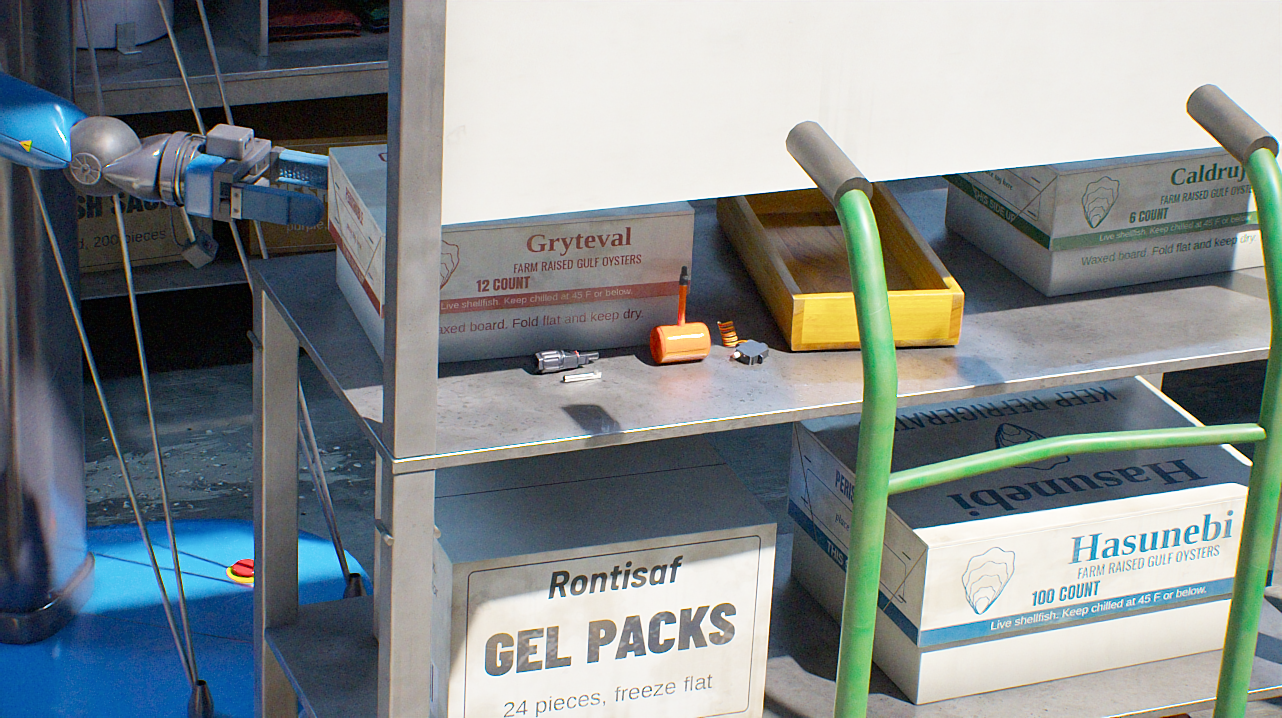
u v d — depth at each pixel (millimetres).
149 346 4613
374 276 2523
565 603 2629
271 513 2809
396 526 2411
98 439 4316
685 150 2415
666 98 2390
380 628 2478
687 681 2709
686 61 2383
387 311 2358
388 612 2451
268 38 4400
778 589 2979
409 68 2255
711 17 2376
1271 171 2339
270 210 2761
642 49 2364
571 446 2442
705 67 2392
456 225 2504
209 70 4272
